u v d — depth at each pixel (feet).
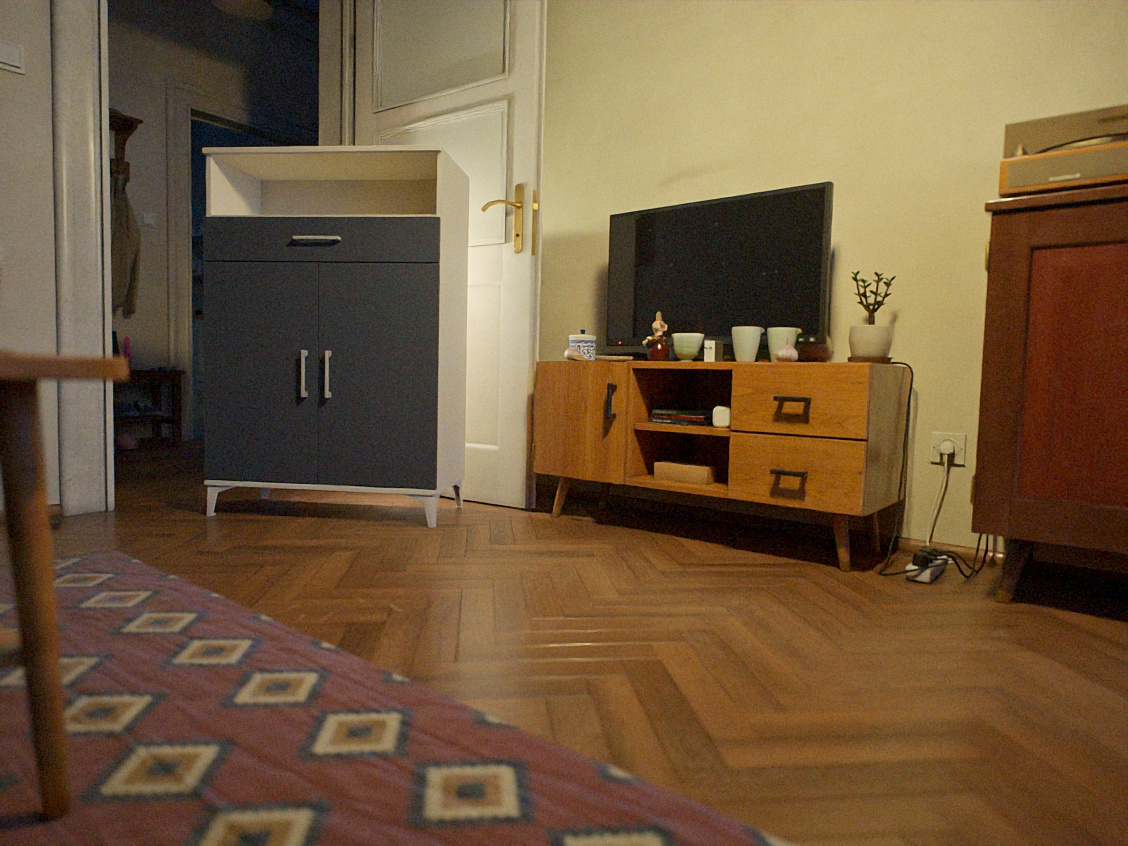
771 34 7.349
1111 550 4.601
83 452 7.407
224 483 7.381
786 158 7.295
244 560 5.765
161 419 13.493
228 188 7.578
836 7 6.940
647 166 8.316
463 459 8.184
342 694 3.367
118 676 3.503
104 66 7.312
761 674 3.770
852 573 5.836
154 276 14.286
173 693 3.335
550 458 7.576
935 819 2.545
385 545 6.385
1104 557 4.818
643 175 8.354
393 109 9.107
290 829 2.368
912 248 6.592
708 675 3.741
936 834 2.459
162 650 3.836
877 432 5.814
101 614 4.369
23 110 6.891
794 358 6.071
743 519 7.666
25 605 2.316
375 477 7.189
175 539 6.411
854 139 6.877
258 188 8.156
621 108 8.512
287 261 7.180
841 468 5.702
